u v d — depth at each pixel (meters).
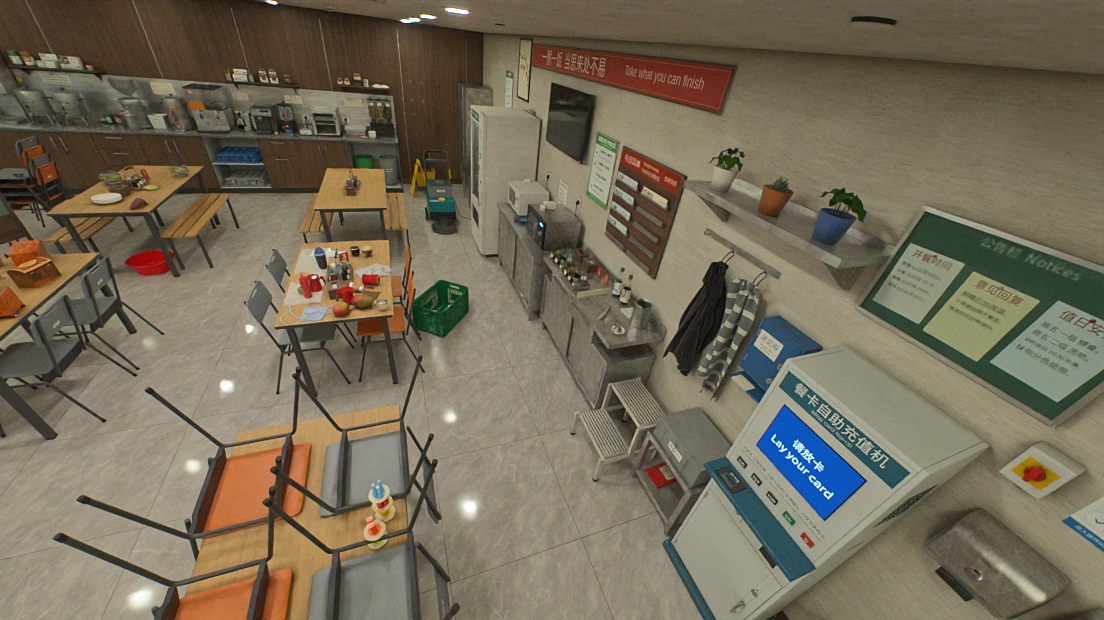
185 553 2.040
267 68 5.756
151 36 5.149
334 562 1.388
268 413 2.821
